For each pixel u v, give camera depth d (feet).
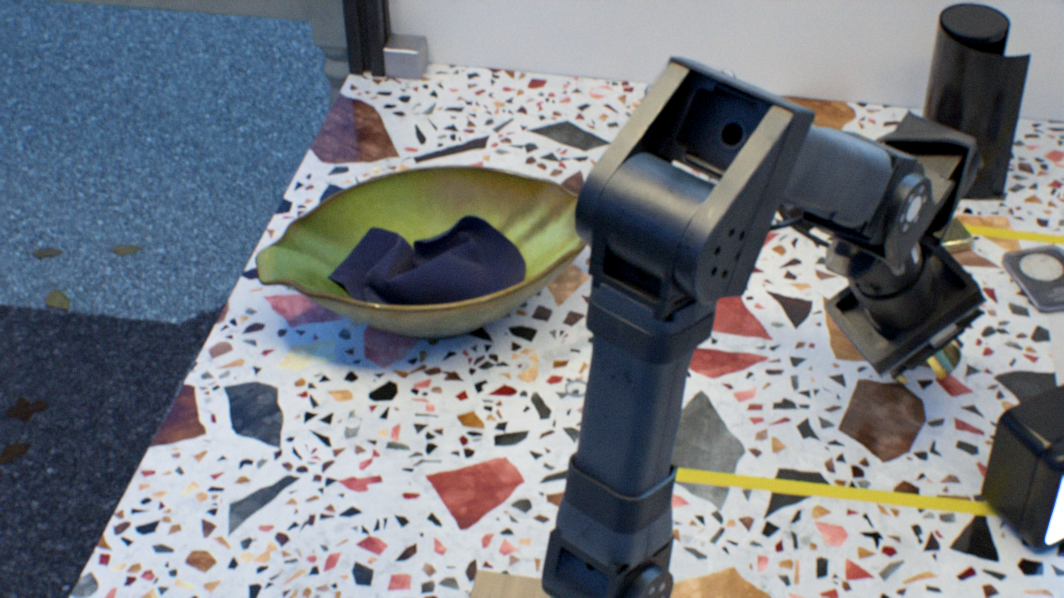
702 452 4.272
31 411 7.920
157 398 7.986
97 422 7.860
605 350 3.067
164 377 8.106
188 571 3.979
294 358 4.586
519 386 4.482
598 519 3.234
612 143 2.965
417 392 4.469
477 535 4.057
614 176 2.928
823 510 4.106
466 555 4.006
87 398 7.994
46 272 8.779
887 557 3.981
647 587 3.302
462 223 4.788
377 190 4.772
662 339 2.956
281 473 4.235
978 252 4.919
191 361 8.196
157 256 8.874
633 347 2.995
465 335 4.653
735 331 4.650
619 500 3.175
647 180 2.903
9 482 7.554
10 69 10.423
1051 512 3.872
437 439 4.324
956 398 4.419
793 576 3.939
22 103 10.105
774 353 4.573
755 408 4.400
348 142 5.432
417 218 4.823
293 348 4.620
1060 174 5.229
